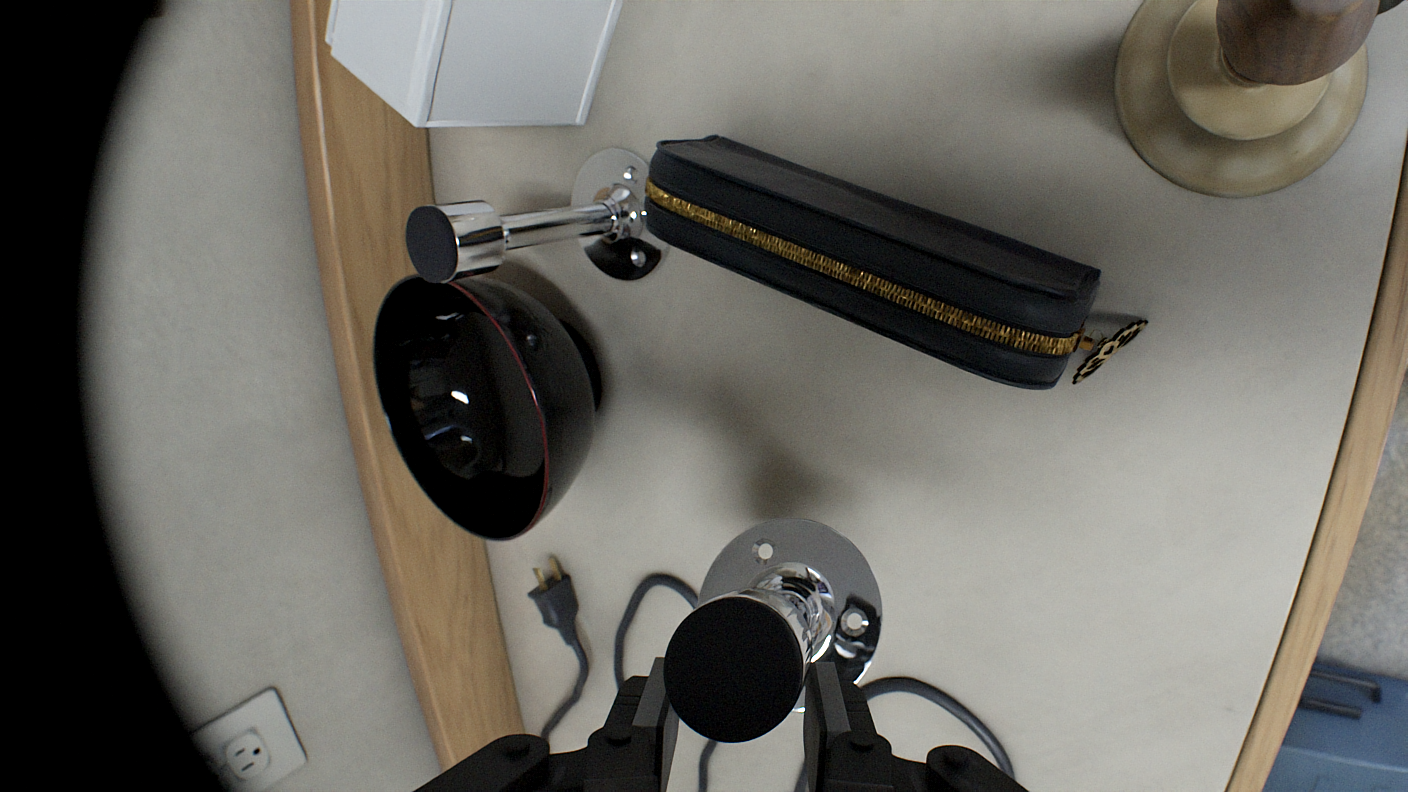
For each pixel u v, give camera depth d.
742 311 0.337
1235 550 0.260
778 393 0.340
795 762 0.406
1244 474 0.252
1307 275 0.227
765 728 0.142
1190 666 0.280
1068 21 0.240
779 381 0.337
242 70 0.326
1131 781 0.306
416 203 0.411
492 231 0.271
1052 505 0.290
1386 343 0.220
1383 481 0.998
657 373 0.373
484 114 0.297
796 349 0.328
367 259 0.388
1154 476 0.268
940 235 0.249
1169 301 0.249
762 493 0.361
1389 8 0.179
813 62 0.287
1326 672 1.021
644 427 0.388
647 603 0.428
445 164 0.411
